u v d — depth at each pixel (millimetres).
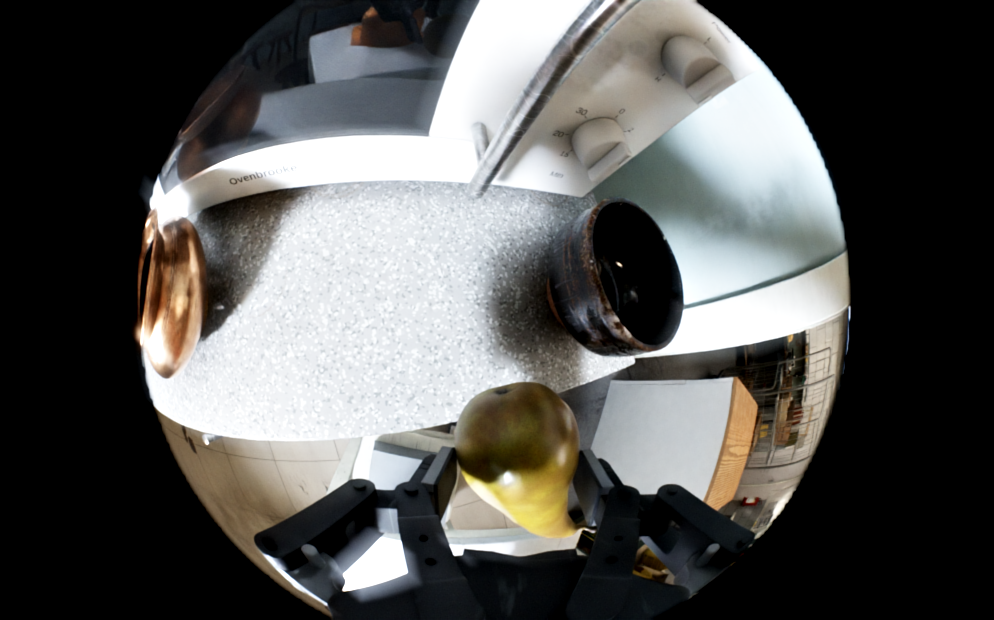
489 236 213
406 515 57
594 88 110
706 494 521
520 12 61
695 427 760
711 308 284
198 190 80
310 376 138
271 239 142
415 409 161
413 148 147
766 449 1755
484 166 123
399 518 50
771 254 190
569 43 53
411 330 173
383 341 164
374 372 157
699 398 815
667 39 59
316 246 157
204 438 116
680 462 729
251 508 471
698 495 551
